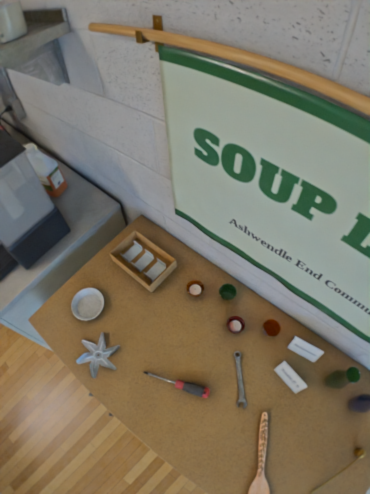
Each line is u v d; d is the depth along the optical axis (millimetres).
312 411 729
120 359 822
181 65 451
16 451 1299
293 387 761
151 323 886
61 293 937
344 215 450
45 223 940
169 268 950
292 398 754
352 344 762
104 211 1134
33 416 1435
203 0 360
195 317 898
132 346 845
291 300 830
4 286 946
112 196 1214
